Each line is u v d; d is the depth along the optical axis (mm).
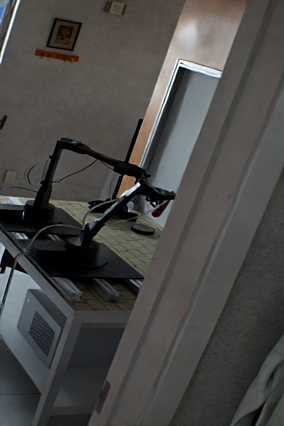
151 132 3790
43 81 5324
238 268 1289
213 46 3719
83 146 3094
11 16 5061
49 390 2603
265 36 1185
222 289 1298
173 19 5486
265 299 1371
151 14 5397
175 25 5516
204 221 1278
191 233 1309
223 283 1292
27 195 5713
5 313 3353
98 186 5924
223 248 1254
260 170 1206
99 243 3093
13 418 2863
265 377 1339
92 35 5299
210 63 3727
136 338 1405
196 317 1306
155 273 1374
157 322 1371
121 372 1440
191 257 1300
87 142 5701
